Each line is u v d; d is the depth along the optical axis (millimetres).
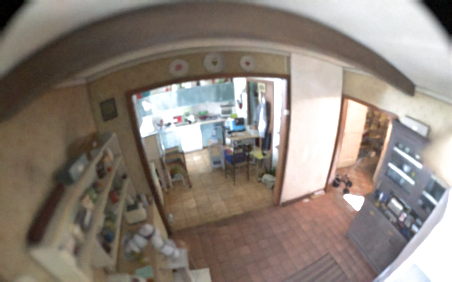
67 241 688
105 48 362
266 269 2277
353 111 3164
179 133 4819
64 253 614
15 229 366
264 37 534
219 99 4753
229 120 4680
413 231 1258
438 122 745
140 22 350
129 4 270
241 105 4561
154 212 2208
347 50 582
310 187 3241
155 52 1260
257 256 2465
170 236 2853
